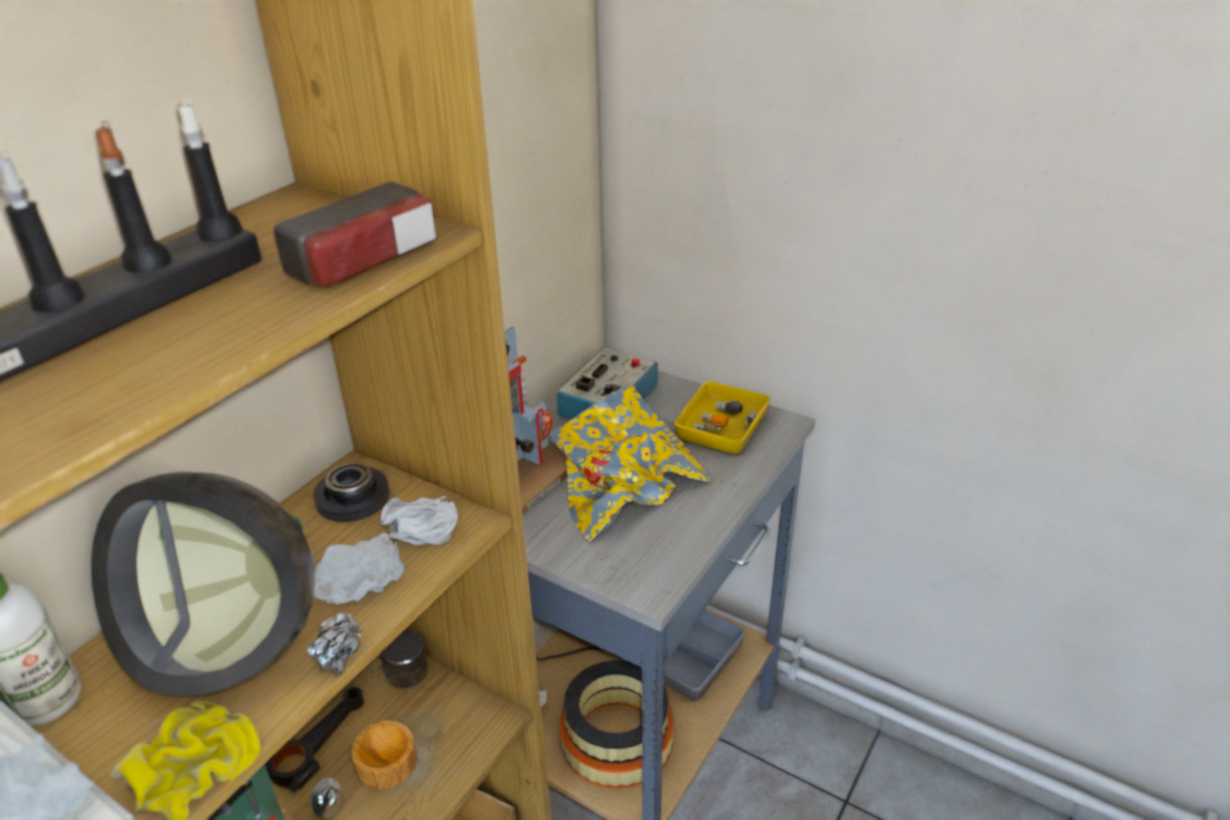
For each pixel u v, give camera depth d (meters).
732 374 1.822
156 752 0.922
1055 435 1.522
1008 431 1.564
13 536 0.976
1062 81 1.265
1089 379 1.446
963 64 1.321
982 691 1.876
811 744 2.065
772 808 1.942
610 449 1.552
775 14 1.430
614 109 1.669
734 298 1.730
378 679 1.541
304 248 0.884
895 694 1.958
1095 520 1.558
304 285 0.914
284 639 0.964
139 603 1.070
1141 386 1.408
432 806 1.351
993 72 1.305
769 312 1.704
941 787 1.972
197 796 0.895
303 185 1.133
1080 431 1.495
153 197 0.999
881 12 1.346
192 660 1.033
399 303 1.152
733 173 1.603
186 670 1.007
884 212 1.492
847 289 1.595
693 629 2.057
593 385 1.705
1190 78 1.185
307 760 1.389
